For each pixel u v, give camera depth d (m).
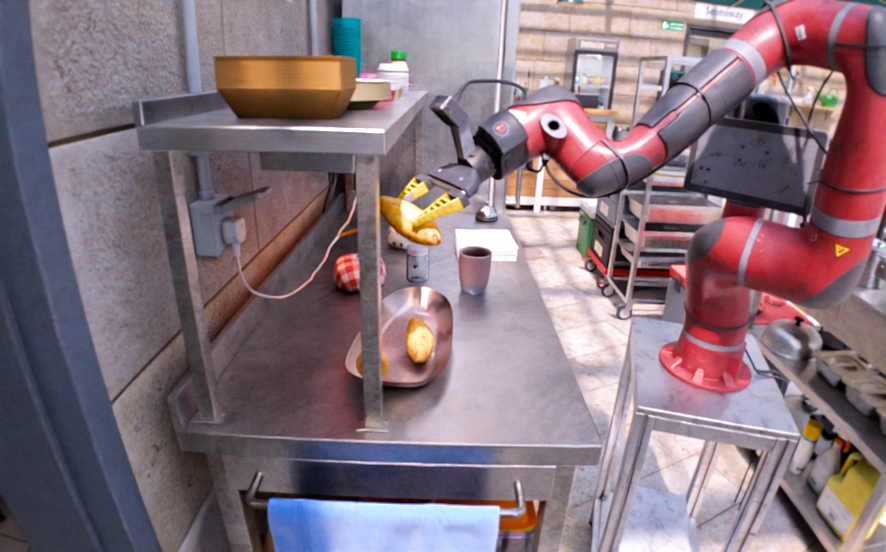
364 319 0.645
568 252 4.114
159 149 0.553
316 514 0.652
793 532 1.529
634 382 1.089
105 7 0.535
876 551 1.287
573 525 1.588
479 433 0.711
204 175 0.786
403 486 0.717
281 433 0.691
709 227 0.926
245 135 0.549
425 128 1.723
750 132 0.905
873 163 0.647
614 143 0.713
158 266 0.697
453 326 1.007
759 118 0.894
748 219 0.885
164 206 0.586
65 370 0.503
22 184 0.429
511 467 0.705
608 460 1.472
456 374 0.848
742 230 0.870
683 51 6.641
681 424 0.951
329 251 1.388
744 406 0.966
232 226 0.811
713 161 0.970
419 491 0.721
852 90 0.622
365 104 0.817
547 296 3.277
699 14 6.458
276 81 0.597
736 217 0.908
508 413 0.755
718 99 0.696
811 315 1.586
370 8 1.579
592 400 2.237
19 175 0.424
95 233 0.553
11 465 0.560
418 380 0.825
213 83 0.841
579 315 3.035
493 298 1.140
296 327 0.978
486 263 1.121
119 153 0.592
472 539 0.679
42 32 0.439
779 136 0.868
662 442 1.978
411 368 0.858
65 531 0.603
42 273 0.462
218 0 0.831
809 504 1.500
